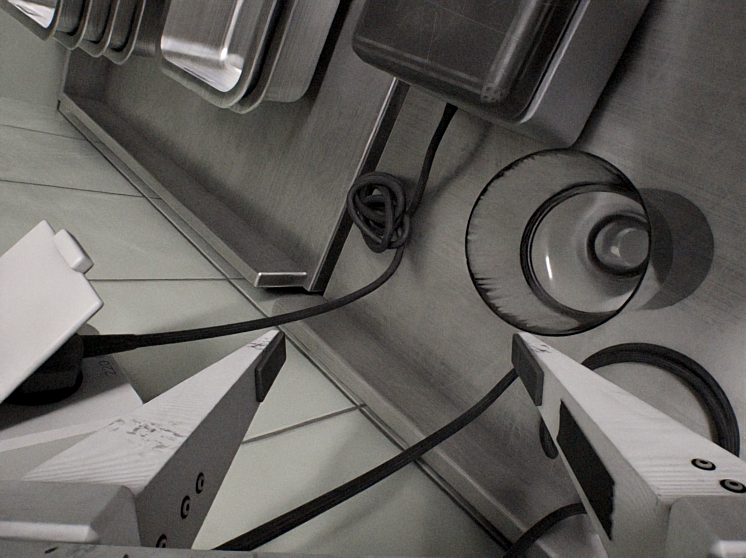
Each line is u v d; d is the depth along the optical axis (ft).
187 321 1.335
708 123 0.961
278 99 1.524
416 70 0.905
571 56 0.887
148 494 0.270
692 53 0.978
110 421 0.748
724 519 0.220
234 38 1.719
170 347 1.204
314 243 1.640
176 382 1.101
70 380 0.737
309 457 1.057
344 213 1.583
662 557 0.250
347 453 1.117
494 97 0.815
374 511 0.992
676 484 0.267
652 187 1.022
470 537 1.032
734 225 0.933
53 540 0.216
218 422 0.379
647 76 1.029
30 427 0.676
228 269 1.724
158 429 0.333
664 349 0.989
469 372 1.282
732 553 0.205
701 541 0.213
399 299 1.423
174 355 1.183
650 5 1.025
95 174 2.021
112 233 1.616
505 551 1.034
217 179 1.989
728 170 0.940
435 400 1.296
